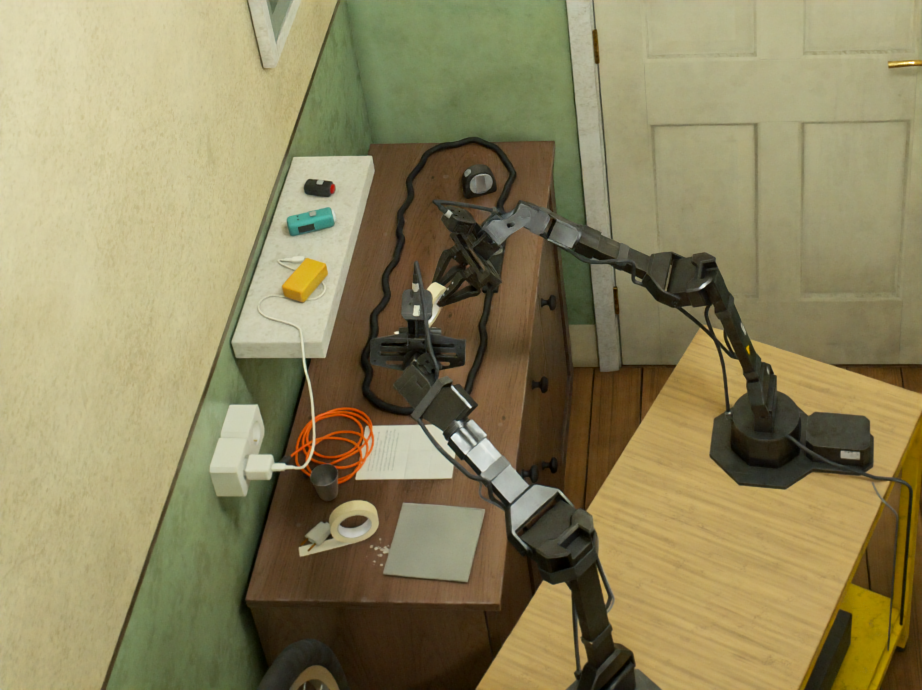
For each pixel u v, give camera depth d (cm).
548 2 348.0
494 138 371.5
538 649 257.3
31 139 190.3
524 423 304.3
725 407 297.0
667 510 278.3
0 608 179.4
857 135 363.9
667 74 357.1
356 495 279.8
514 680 252.9
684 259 271.8
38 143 192.3
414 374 232.6
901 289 390.4
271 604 263.6
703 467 285.6
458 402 229.9
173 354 237.3
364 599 261.6
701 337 312.5
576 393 406.9
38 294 191.3
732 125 365.7
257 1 277.7
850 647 323.5
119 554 214.6
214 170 258.4
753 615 259.4
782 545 270.3
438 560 266.3
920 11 342.4
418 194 348.0
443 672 273.2
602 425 397.3
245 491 255.5
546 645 257.8
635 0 346.1
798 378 301.6
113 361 214.1
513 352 305.8
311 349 263.2
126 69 221.2
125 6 221.4
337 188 295.3
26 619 186.0
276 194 293.5
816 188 374.1
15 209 185.6
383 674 274.8
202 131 252.9
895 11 343.2
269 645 272.3
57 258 196.9
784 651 253.4
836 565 266.1
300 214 285.2
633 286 396.1
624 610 262.1
